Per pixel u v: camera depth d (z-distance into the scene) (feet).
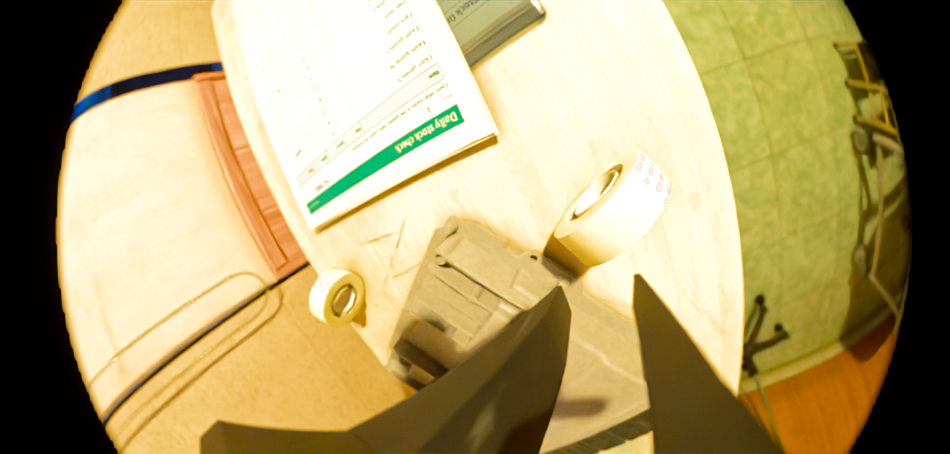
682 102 0.346
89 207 0.303
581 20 0.351
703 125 0.346
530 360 0.171
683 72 0.326
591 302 0.525
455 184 0.558
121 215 0.446
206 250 0.749
